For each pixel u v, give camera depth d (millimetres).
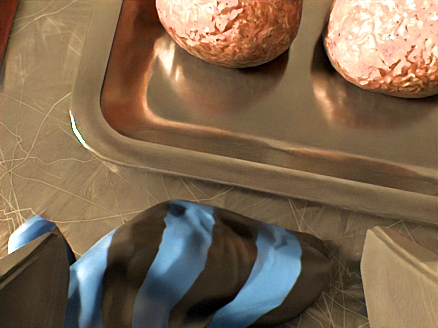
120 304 279
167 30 352
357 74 345
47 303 129
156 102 359
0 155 350
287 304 309
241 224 320
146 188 350
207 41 335
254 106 362
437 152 360
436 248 349
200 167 333
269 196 352
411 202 334
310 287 308
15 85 362
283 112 362
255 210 350
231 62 347
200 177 332
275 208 351
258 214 349
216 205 349
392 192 336
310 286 308
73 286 268
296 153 354
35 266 121
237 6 326
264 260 303
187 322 303
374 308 137
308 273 307
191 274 292
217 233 305
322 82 368
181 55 368
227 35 330
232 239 305
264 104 363
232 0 325
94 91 342
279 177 334
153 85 362
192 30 335
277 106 363
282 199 352
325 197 333
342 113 364
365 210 333
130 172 352
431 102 369
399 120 364
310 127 360
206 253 294
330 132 360
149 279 288
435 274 106
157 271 289
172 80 364
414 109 367
